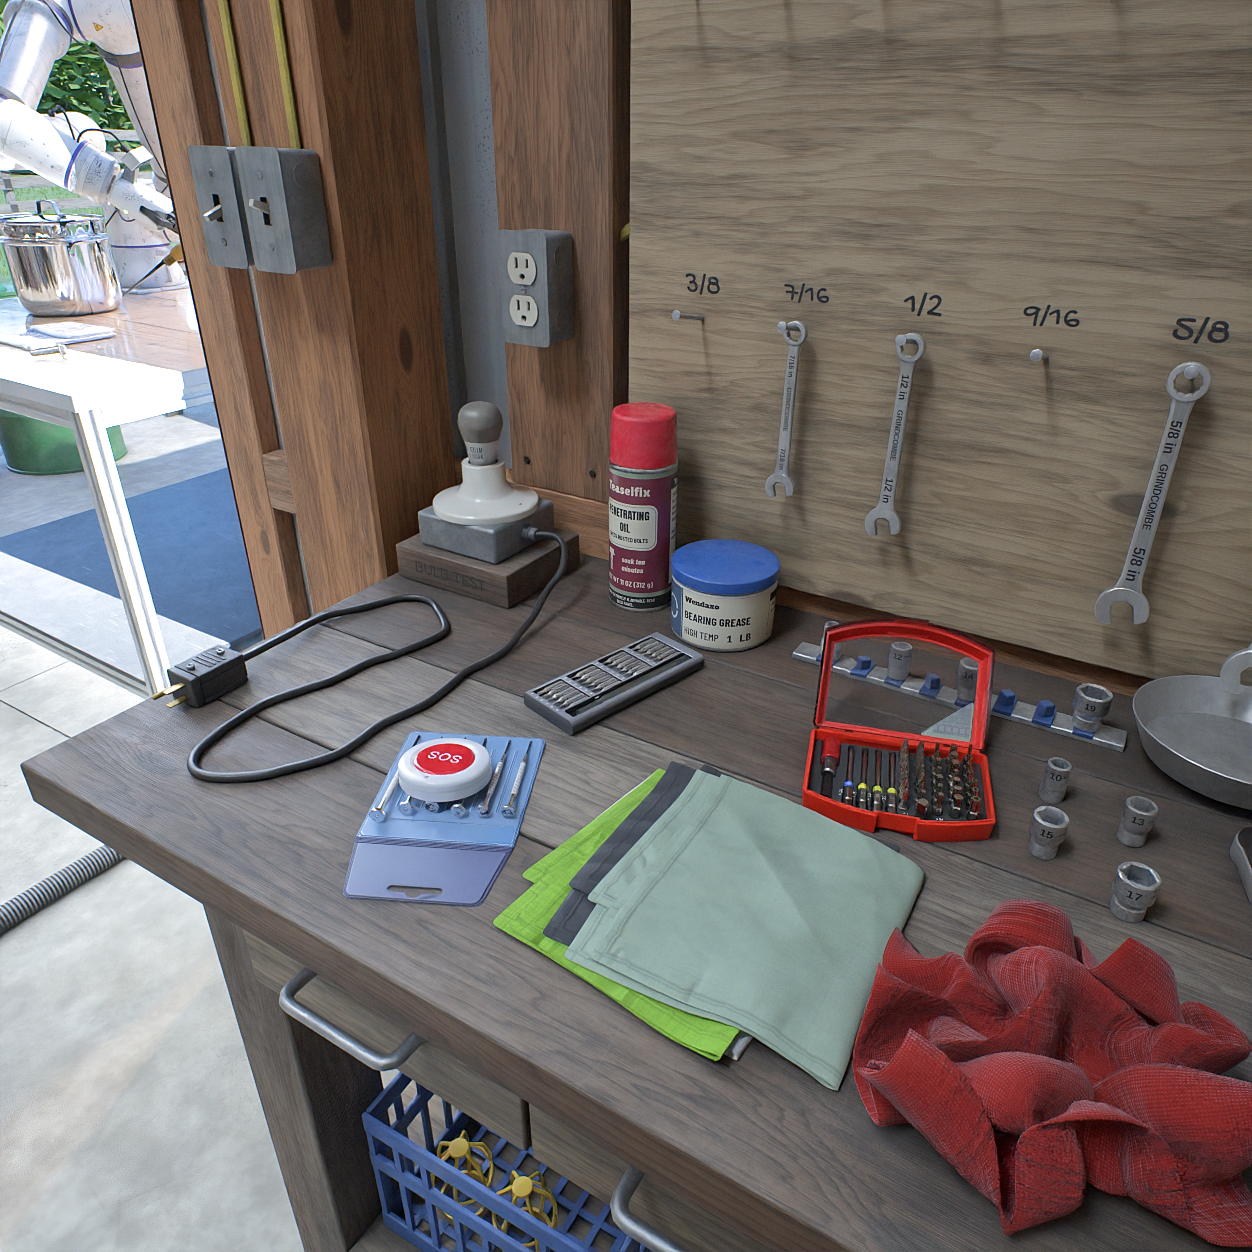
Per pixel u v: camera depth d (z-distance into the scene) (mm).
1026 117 654
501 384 1070
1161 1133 407
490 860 605
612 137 841
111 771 688
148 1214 1229
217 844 619
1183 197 626
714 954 518
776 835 604
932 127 687
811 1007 490
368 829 631
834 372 802
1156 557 727
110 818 644
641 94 792
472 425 908
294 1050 847
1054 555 767
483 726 743
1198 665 743
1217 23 582
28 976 1573
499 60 866
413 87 905
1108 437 710
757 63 733
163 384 1783
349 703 772
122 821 639
